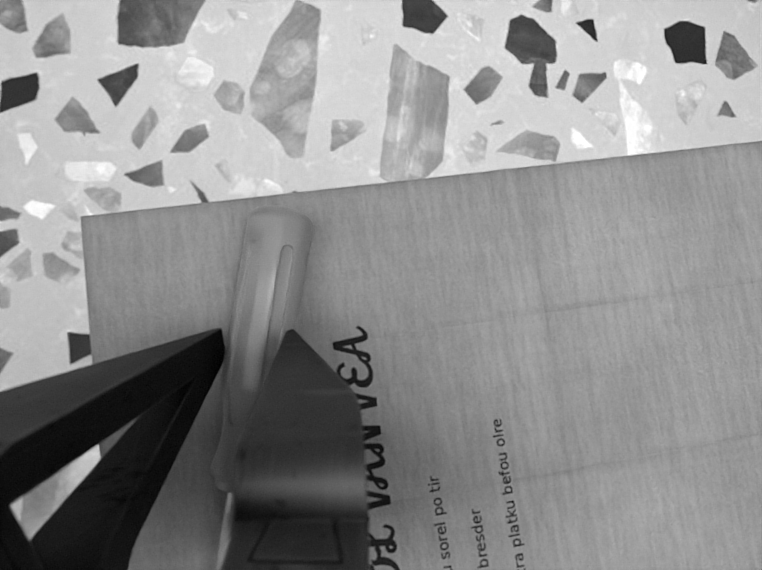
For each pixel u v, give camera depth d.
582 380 0.164
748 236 0.175
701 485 0.164
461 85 0.176
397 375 0.158
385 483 0.154
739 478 0.165
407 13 0.177
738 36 0.188
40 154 0.159
